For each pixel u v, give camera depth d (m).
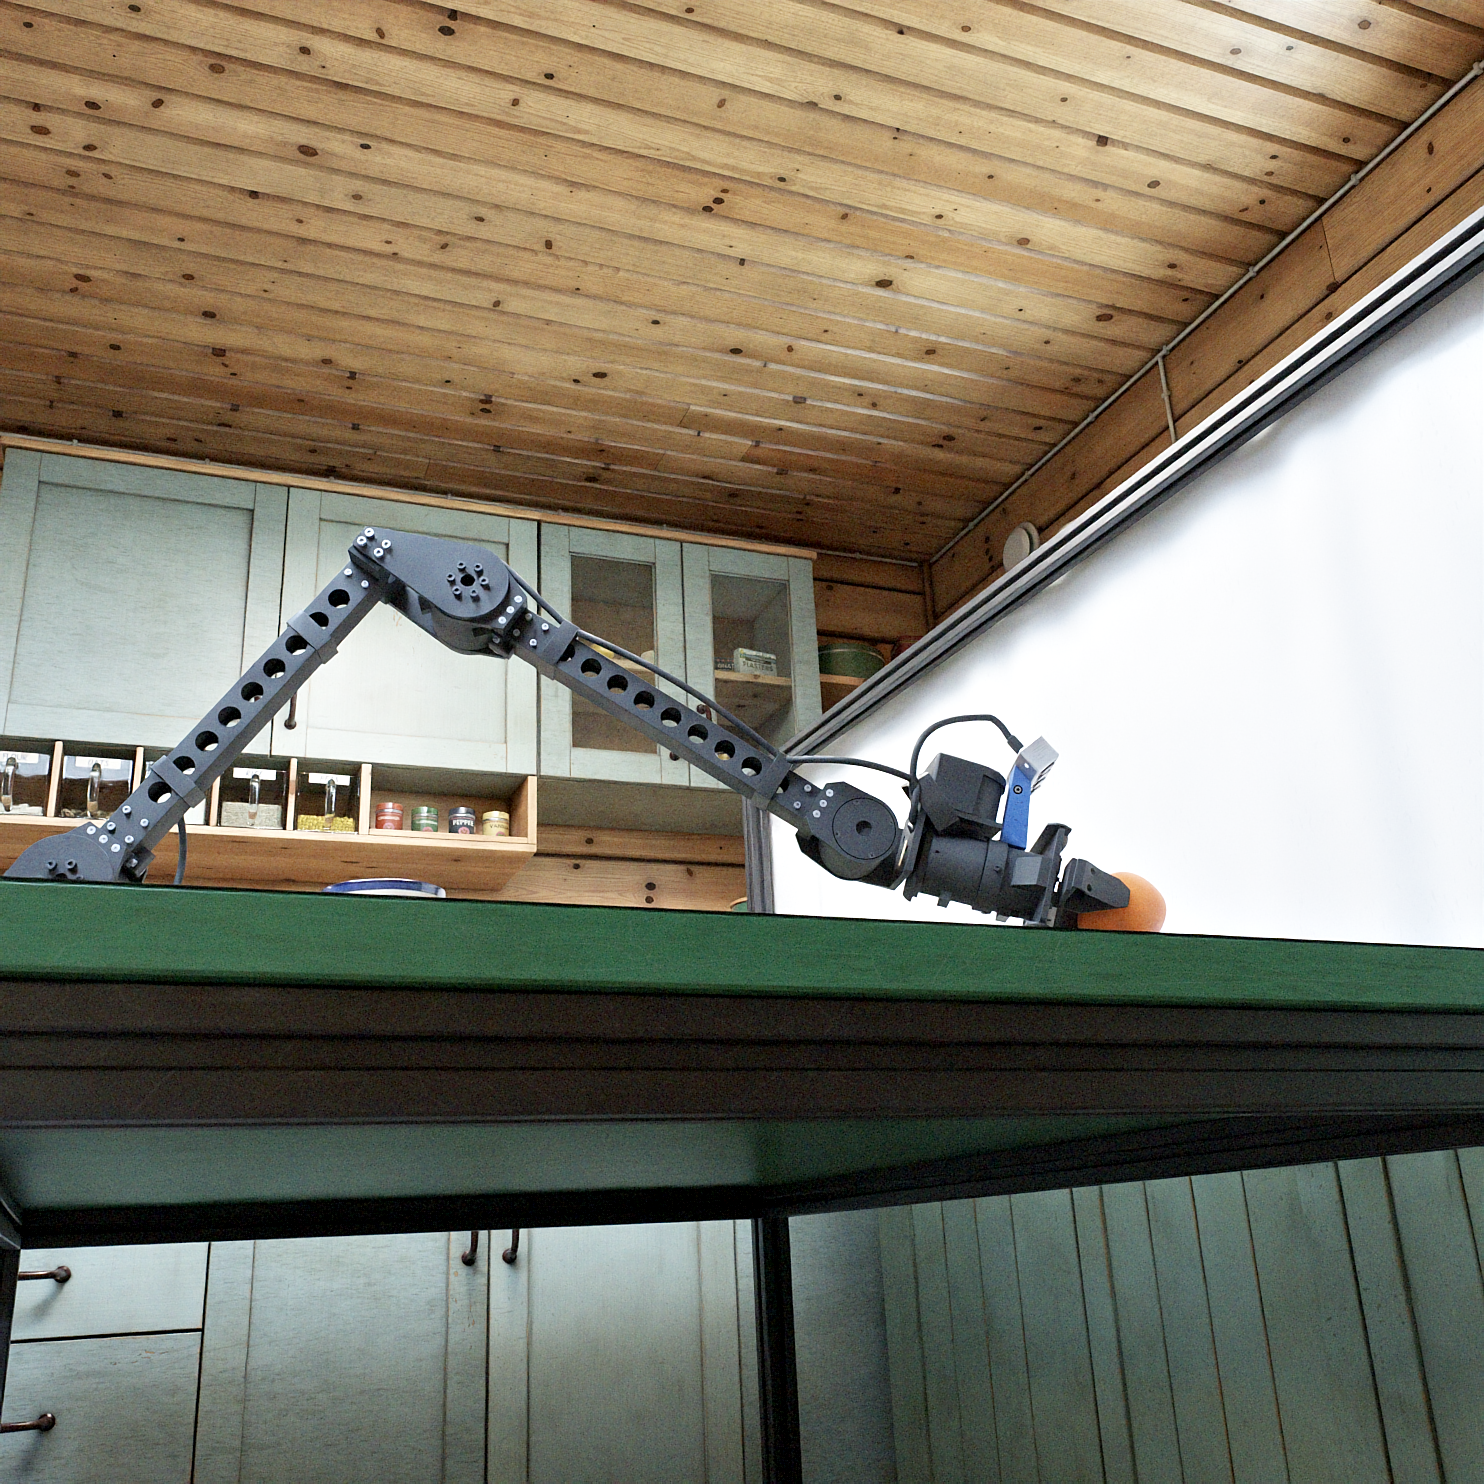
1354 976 0.629
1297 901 1.250
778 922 0.526
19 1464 1.780
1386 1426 1.306
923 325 2.607
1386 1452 1.306
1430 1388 1.271
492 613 1.231
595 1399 2.062
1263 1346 1.461
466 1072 0.473
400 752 2.547
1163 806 1.423
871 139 2.164
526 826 2.605
